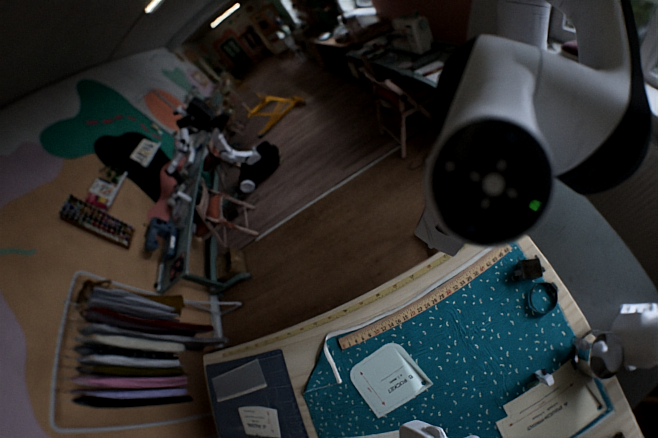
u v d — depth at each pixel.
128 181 1.690
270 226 2.152
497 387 0.253
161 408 0.814
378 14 1.661
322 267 1.634
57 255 0.723
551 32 0.530
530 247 0.347
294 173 2.372
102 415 0.457
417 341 0.391
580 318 0.215
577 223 0.357
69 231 0.876
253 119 4.028
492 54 0.086
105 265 1.084
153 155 2.092
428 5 1.045
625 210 0.437
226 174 3.310
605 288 0.243
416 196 1.522
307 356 0.489
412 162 1.676
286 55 6.224
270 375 0.499
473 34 0.933
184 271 1.309
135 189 1.749
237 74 7.524
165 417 0.786
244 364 0.551
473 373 0.296
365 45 1.687
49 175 0.813
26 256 0.495
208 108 1.877
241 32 7.261
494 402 0.239
